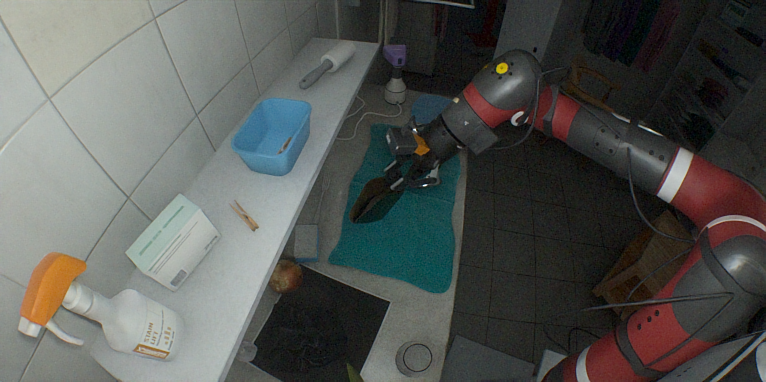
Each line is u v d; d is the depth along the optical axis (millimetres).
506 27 2250
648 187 311
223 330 344
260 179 527
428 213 934
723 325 129
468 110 439
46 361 215
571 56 2353
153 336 269
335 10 1062
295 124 607
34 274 152
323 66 724
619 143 344
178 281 380
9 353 166
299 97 694
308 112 543
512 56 390
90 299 199
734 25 1052
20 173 206
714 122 1283
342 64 768
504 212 1893
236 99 618
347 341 676
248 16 583
